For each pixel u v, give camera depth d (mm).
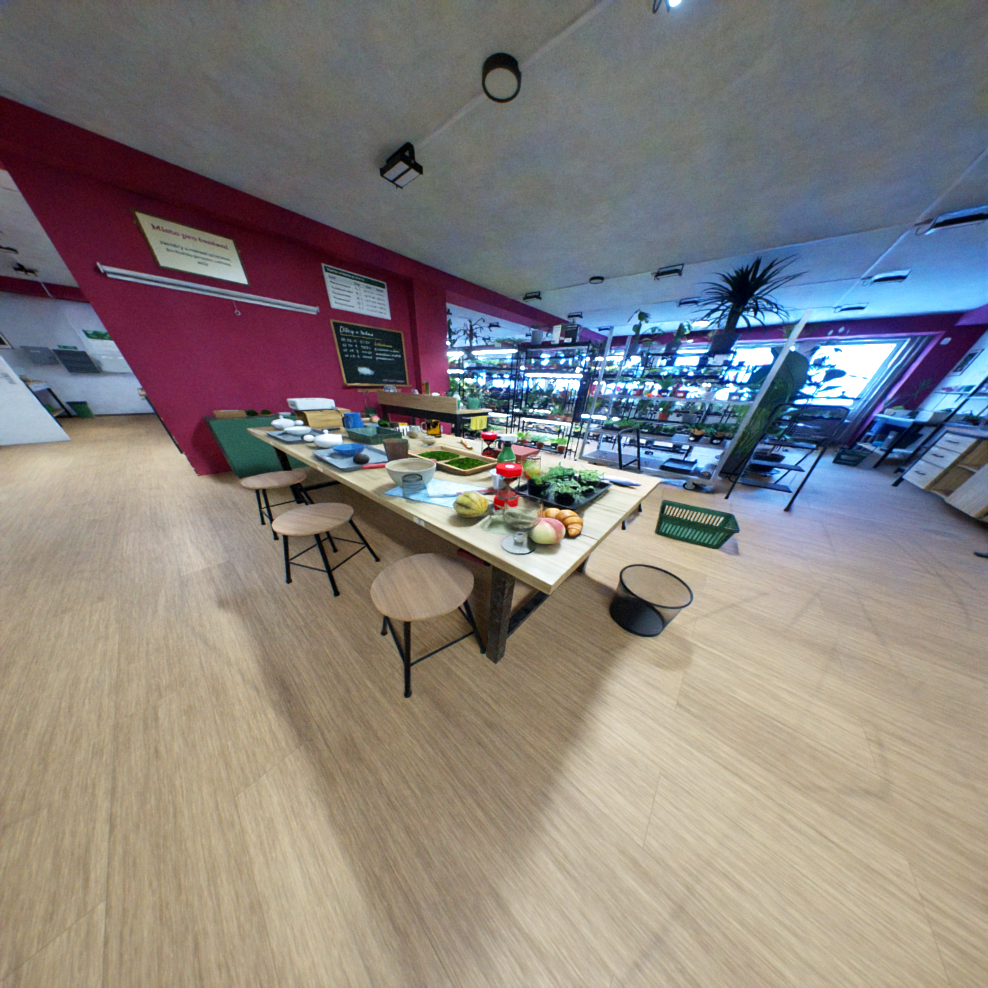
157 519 1842
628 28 1047
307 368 2924
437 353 3831
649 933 506
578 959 480
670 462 3003
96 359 5288
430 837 602
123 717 789
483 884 549
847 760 757
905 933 515
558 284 3726
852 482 3222
